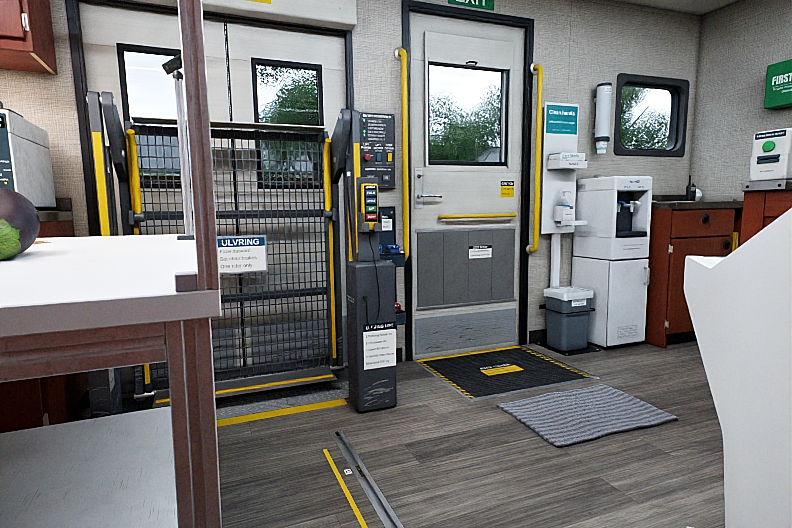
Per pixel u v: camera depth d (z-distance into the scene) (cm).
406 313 275.1
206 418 48.2
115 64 214.2
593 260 298.8
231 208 238.2
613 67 312.4
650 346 302.0
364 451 176.2
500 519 137.3
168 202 227.5
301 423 200.1
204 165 44.8
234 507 144.9
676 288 292.5
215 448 48.8
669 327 293.8
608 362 272.2
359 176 217.0
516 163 296.0
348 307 212.8
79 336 43.3
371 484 155.2
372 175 255.6
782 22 291.5
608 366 265.5
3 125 158.2
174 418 47.1
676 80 332.4
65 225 198.9
